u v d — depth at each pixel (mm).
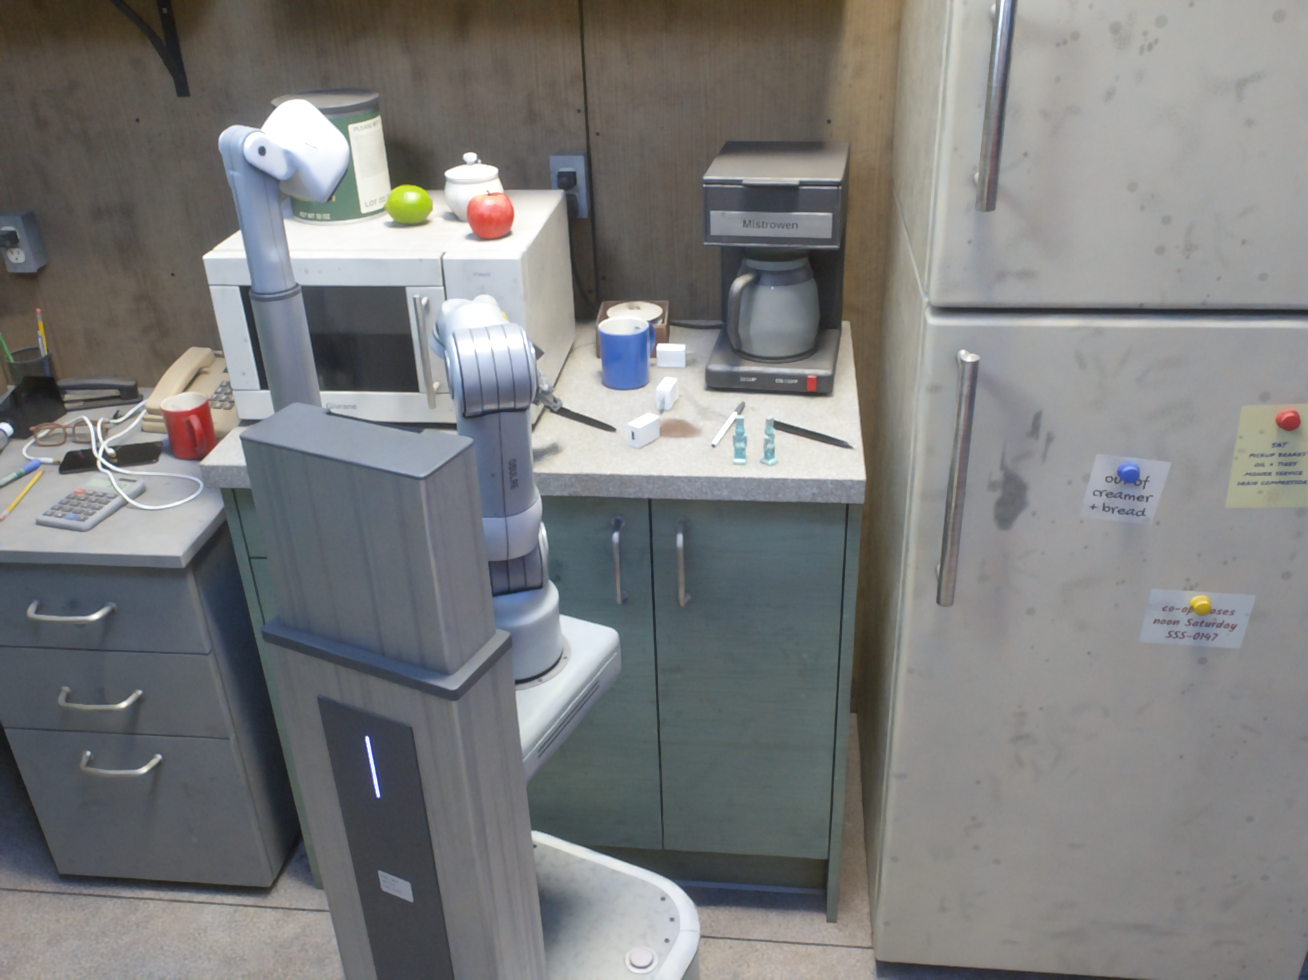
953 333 1388
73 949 2044
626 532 1702
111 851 2113
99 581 1817
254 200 1168
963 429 1379
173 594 1813
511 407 1197
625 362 1830
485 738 1225
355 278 1644
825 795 1900
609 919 1755
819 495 1592
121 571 1803
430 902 1339
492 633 1224
